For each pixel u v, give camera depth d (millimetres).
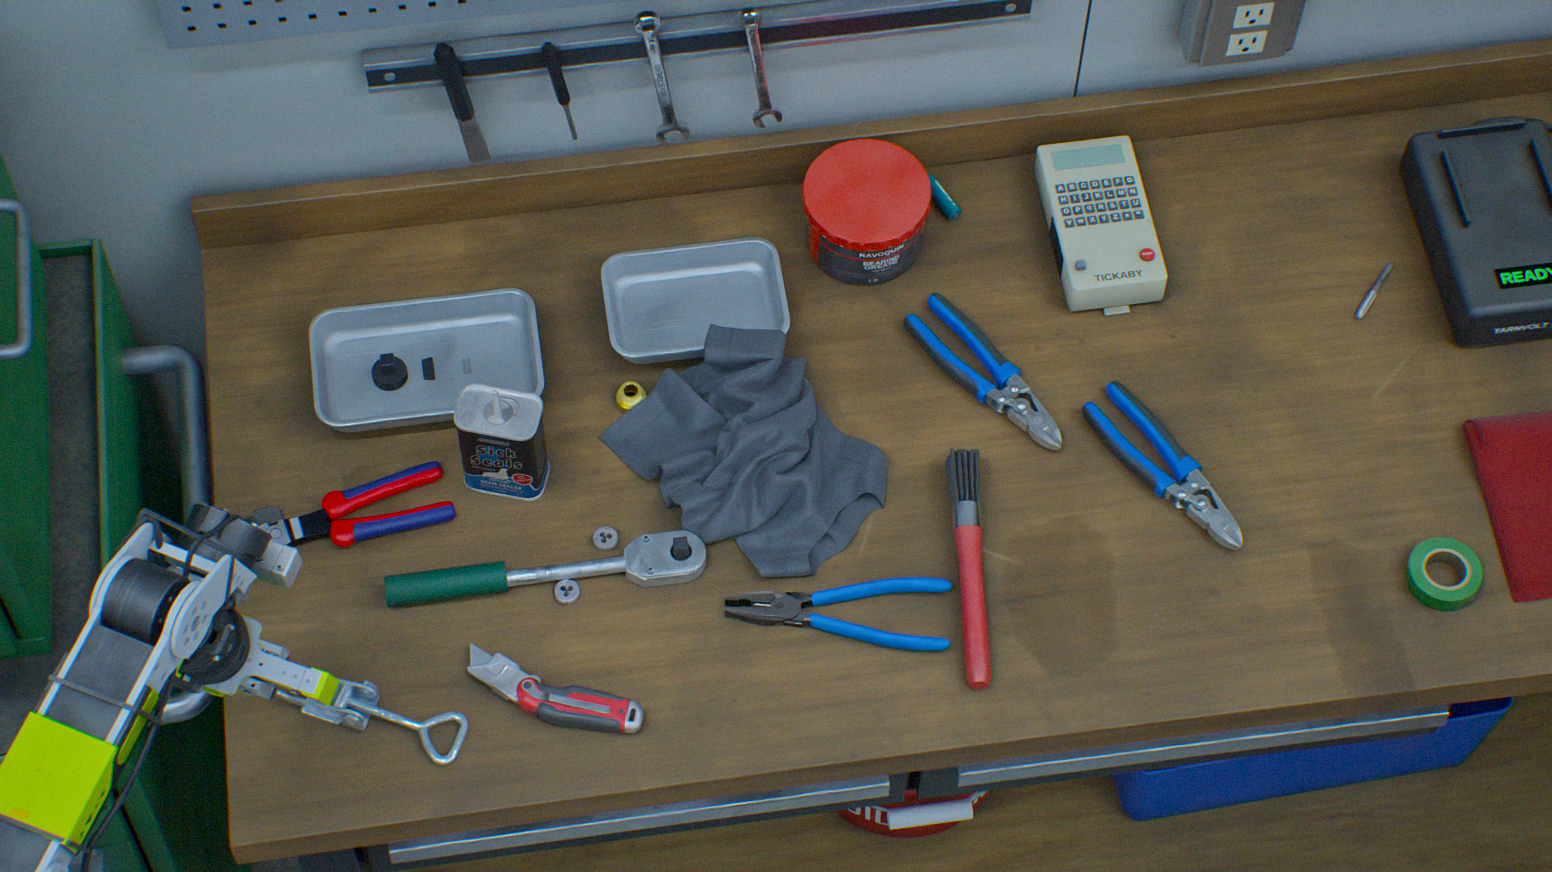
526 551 2477
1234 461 2527
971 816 2995
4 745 2318
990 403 2549
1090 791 3143
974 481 2500
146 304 2752
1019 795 3140
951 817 2991
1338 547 2482
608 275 2590
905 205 2581
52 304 2543
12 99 2469
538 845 2538
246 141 2561
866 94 2633
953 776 2543
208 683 2142
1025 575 2466
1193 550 2480
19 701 2339
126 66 2452
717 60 2559
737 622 2441
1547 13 2686
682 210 2670
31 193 2582
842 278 2620
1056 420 2549
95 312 2525
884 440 2537
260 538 2102
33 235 2635
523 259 2640
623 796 2365
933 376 2573
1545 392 2567
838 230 2566
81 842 1972
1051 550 2479
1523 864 3102
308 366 2577
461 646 2428
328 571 2466
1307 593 2458
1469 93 2727
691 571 2449
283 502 2502
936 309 2597
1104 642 2432
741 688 2408
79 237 2647
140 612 2006
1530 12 2680
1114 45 2626
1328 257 2644
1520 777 3156
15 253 2238
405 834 2364
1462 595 2436
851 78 2610
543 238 2652
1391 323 2605
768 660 2422
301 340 2591
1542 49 2695
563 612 2445
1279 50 2601
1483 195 2607
